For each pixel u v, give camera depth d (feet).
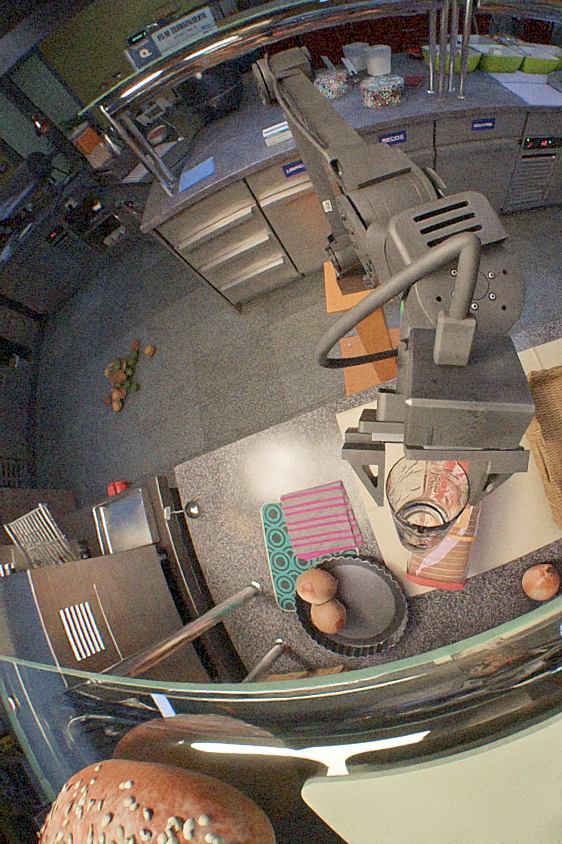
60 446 4.913
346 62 2.951
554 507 1.848
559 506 1.726
